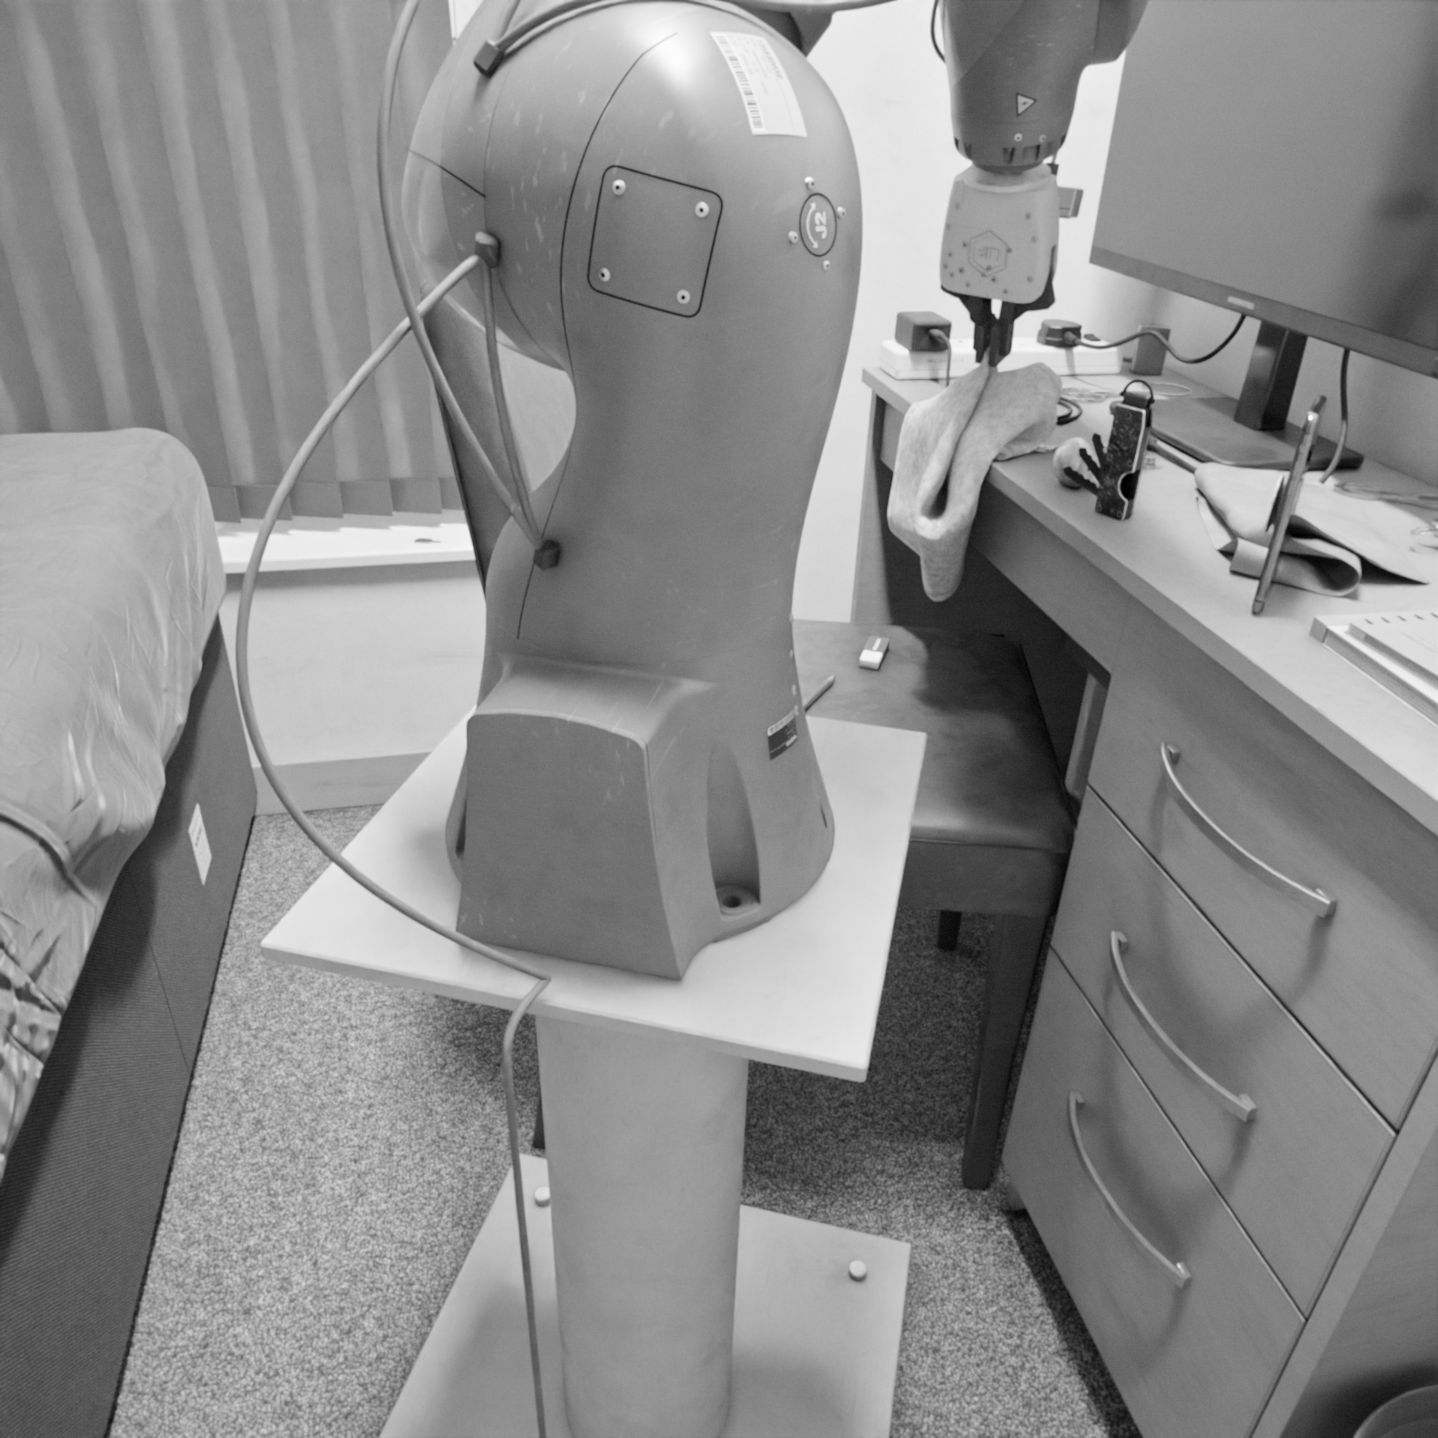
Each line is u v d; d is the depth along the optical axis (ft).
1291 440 3.646
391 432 5.458
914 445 3.992
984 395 3.620
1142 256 4.044
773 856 2.086
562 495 1.778
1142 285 4.754
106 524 3.906
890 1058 4.691
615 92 1.453
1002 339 3.584
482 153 1.563
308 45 4.596
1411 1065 2.090
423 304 1.559
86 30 4.447
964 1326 3.705
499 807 1.850
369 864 2.217
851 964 2.012
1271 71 3.338
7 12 4.321
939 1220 4.042
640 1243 2.681
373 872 2.196
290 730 5.870
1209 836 2.463
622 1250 2.700
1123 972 2.905
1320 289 3.223
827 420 1.789
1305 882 2.327
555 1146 2.662
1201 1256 2.806
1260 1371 2.612
